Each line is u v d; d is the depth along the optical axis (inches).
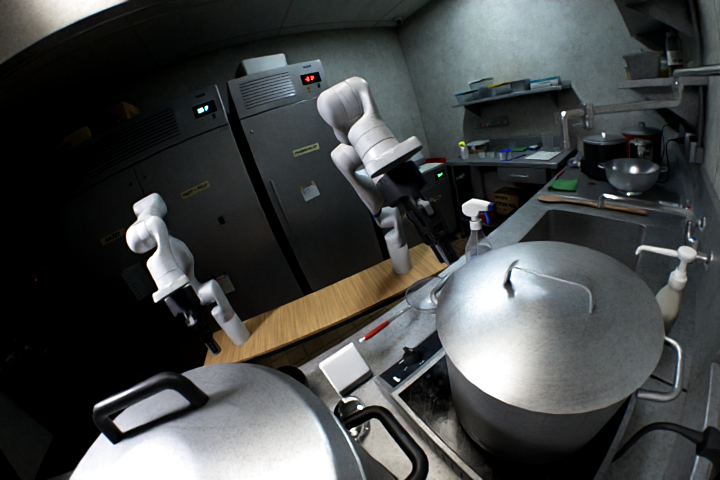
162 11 37.83
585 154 41.39
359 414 8.84
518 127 81.16
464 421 9.91
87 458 4.00
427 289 28.64
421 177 14.52
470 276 11.83
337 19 82.09
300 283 106.07
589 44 46.19
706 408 4.34
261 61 57.45
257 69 57.32
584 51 48.52
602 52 44.29
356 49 98.06
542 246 11.84
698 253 11.29
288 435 5.51
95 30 29.05
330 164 69.47
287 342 36.02
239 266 61.33
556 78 55.01
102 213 40.65
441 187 92.92
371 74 104.38
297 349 71.52
